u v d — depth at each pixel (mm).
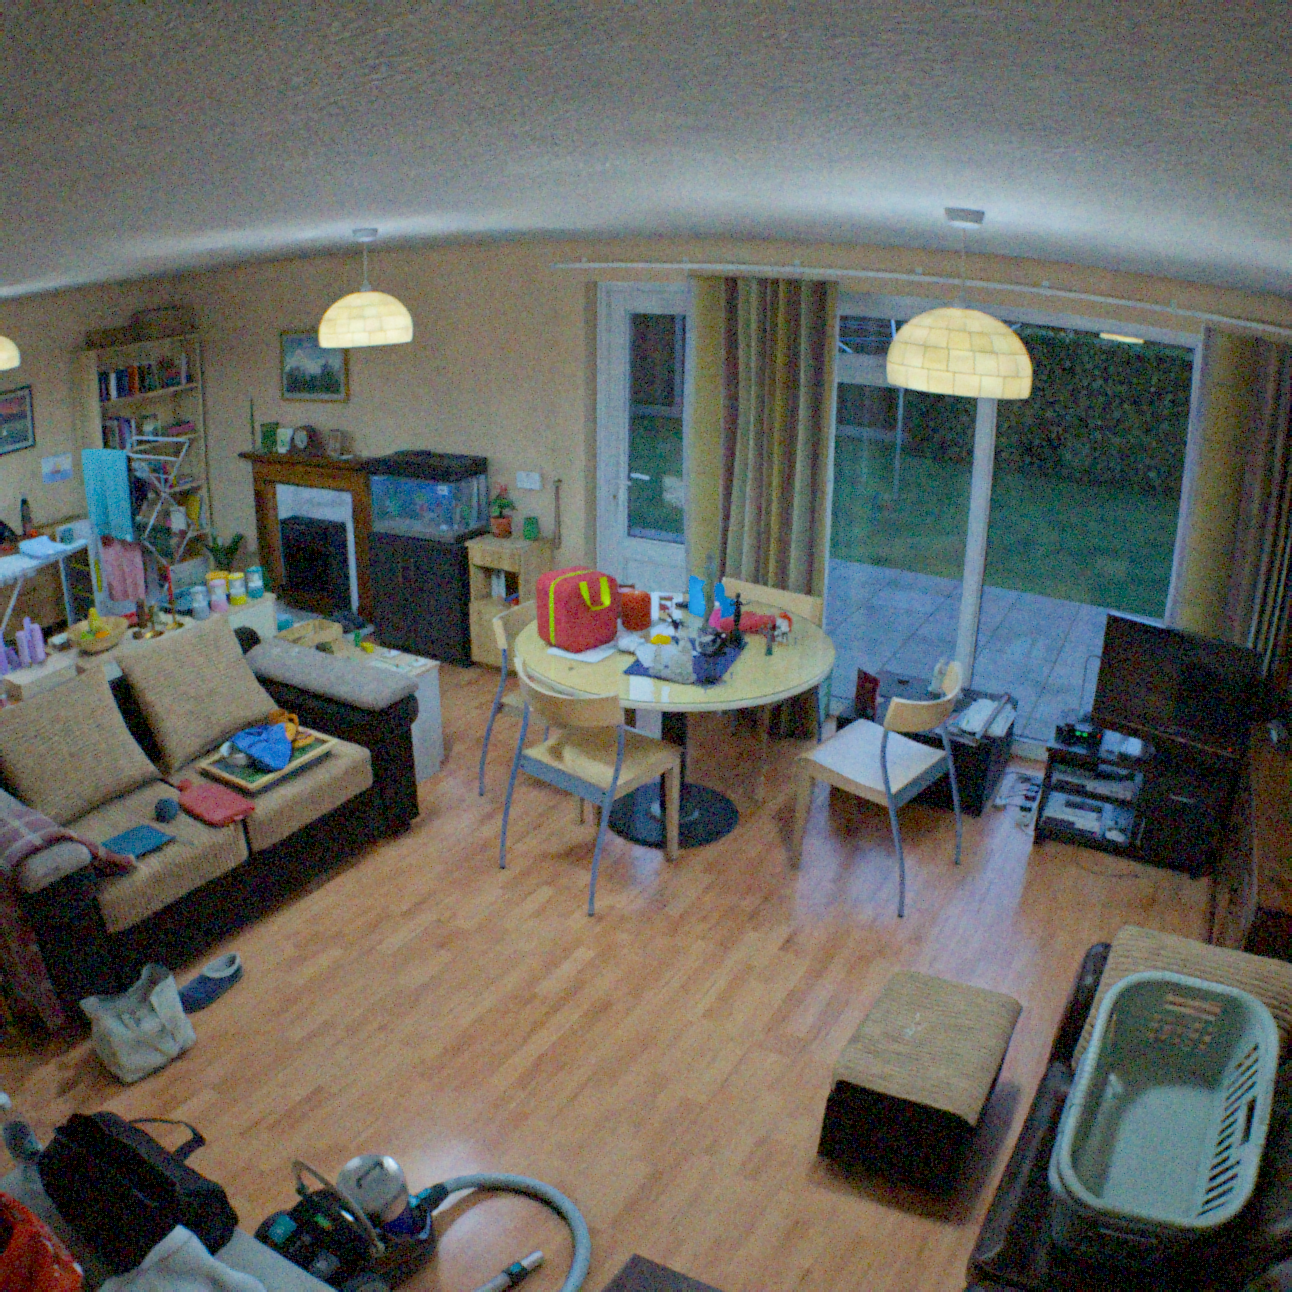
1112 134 779
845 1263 2169
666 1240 2261
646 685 3607
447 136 1065
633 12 532
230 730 3755
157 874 2972
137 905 2904
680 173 1557
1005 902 3646
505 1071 2844
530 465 5509
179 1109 2551
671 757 3776
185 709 3610
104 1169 1300
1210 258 2099
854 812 4146
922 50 582
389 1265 2013
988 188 1420
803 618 4286
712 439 4833
